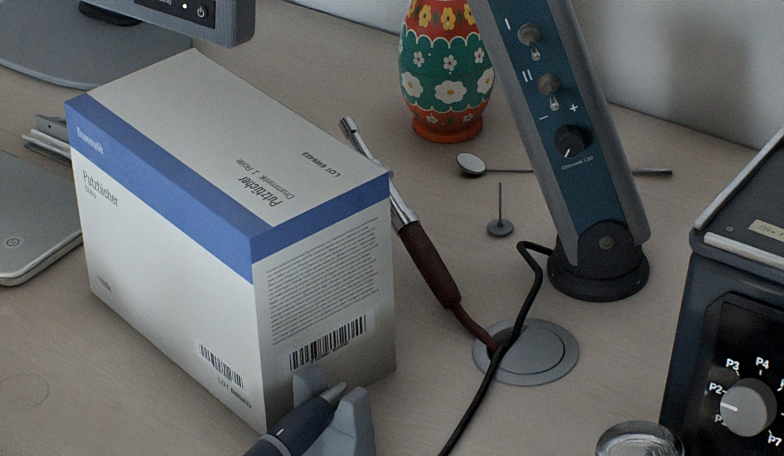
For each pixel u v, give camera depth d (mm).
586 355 1373
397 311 1425
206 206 1242
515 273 1462
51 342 1404
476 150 1615
